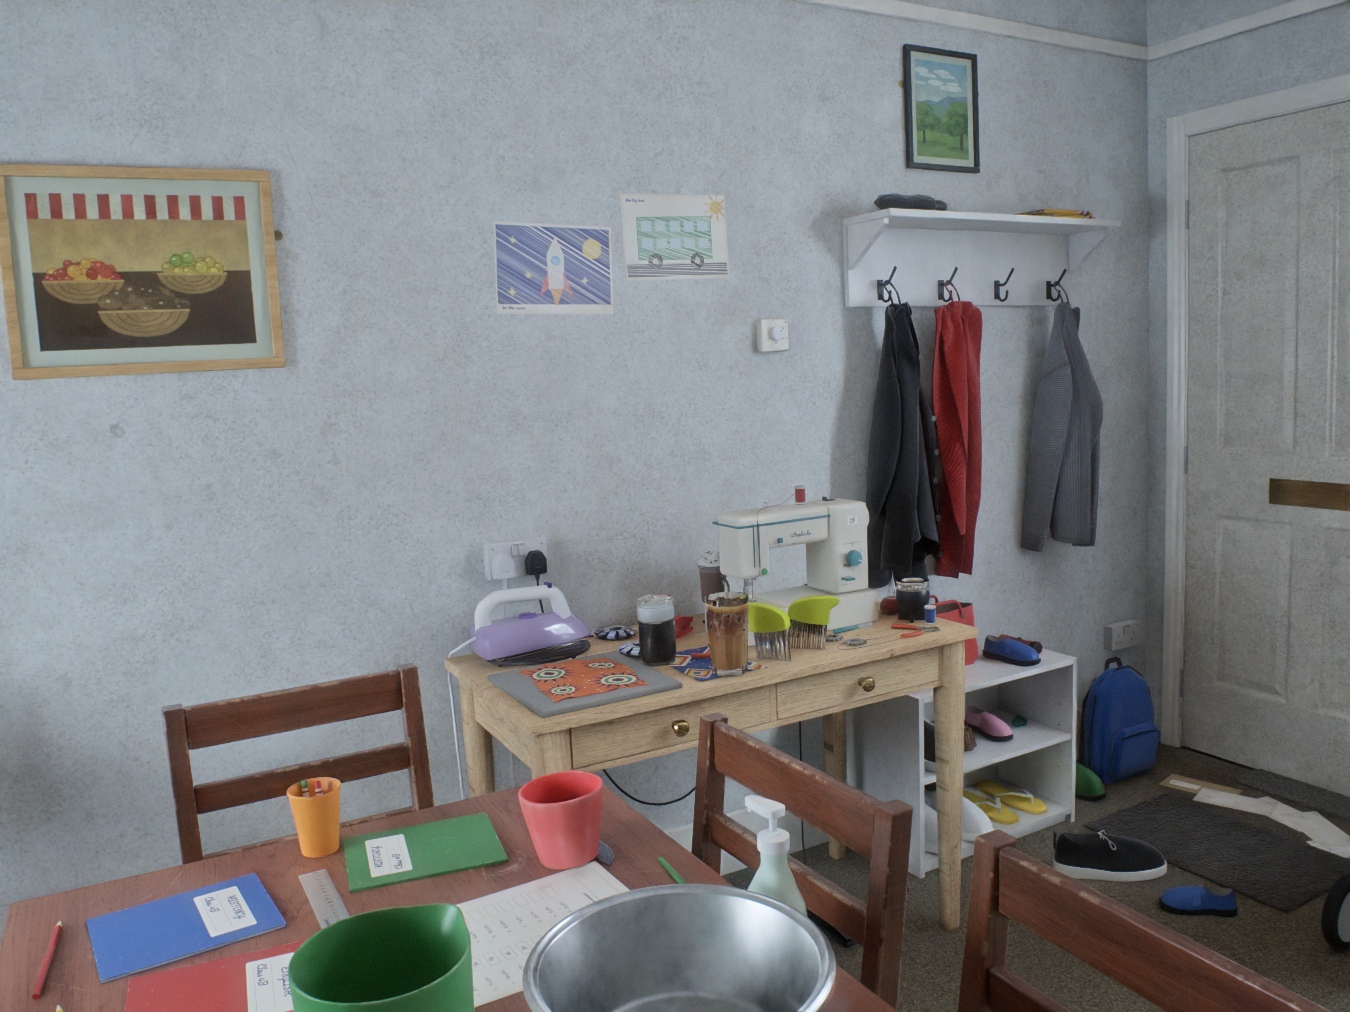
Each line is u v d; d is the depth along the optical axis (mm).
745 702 2127
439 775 2410
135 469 2045
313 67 2137
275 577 2195
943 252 2981
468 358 2356
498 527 2427
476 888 1269
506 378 2404
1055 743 2949
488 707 2208
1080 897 905
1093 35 3231
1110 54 3263
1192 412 3363
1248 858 2711
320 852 1366
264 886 1292
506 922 1185
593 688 2023
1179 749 3508
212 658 2147
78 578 2012
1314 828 2860
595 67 2439
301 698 1643
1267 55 3004
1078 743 3465
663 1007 1006
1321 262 2939
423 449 2325
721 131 2617
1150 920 851
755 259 2699
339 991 755
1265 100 3011
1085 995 2181
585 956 993
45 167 1906
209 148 2056
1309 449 3031
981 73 3018
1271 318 3096
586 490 2527
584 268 2471
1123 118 3329
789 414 2794
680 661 2223
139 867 2111
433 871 1309
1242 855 2731
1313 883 2559
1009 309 3152
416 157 2258
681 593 2682
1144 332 3466
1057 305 3135
